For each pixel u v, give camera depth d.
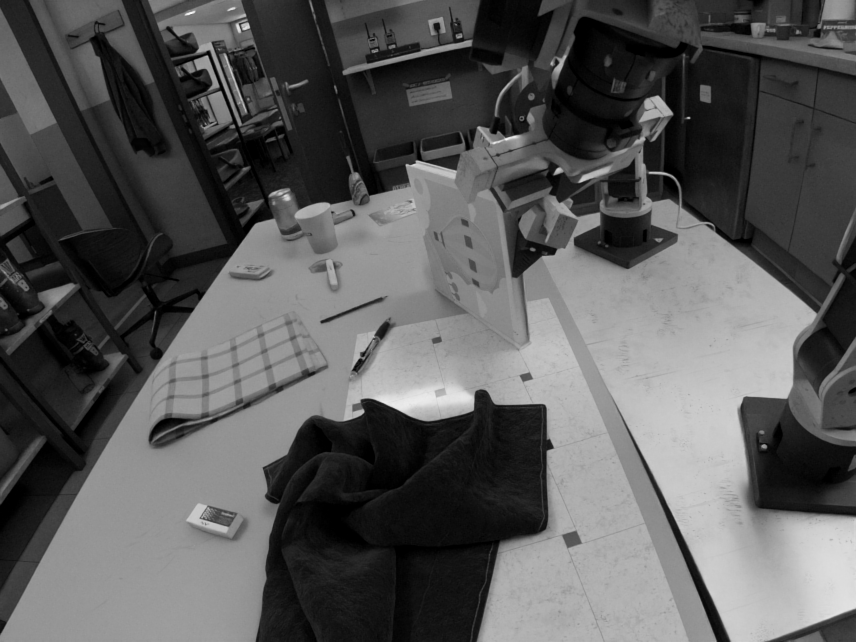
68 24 2.258
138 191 2.912
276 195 1.046
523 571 0.362
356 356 0.656
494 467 0.440
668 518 0.423
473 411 0.515
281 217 1.051
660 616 0.305
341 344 0.690
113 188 2.709
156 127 2.663
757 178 1.700
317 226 0.940
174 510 0.490
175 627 0.373
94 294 3.300
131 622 0.381
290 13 1.903
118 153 2.750
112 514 0.500
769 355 0.542
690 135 2.121
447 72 2.507
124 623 0.381
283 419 0.581
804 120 1.332
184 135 2.688
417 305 0.733
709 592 0.346
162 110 2.602
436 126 2.692
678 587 0.319
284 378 0.638
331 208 1.225
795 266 1.643
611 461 0.428
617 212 0.774
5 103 3.465
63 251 1.802
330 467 0.404
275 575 0.379
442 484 0.391
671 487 0.438
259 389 0.629
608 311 0.691
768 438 0.434
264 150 5.981
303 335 0.723
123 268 2.018
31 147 3.114
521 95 0.392
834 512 0.361
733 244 1.983
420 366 0.607
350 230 1.061
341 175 2.380
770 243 1.790
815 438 0.359
